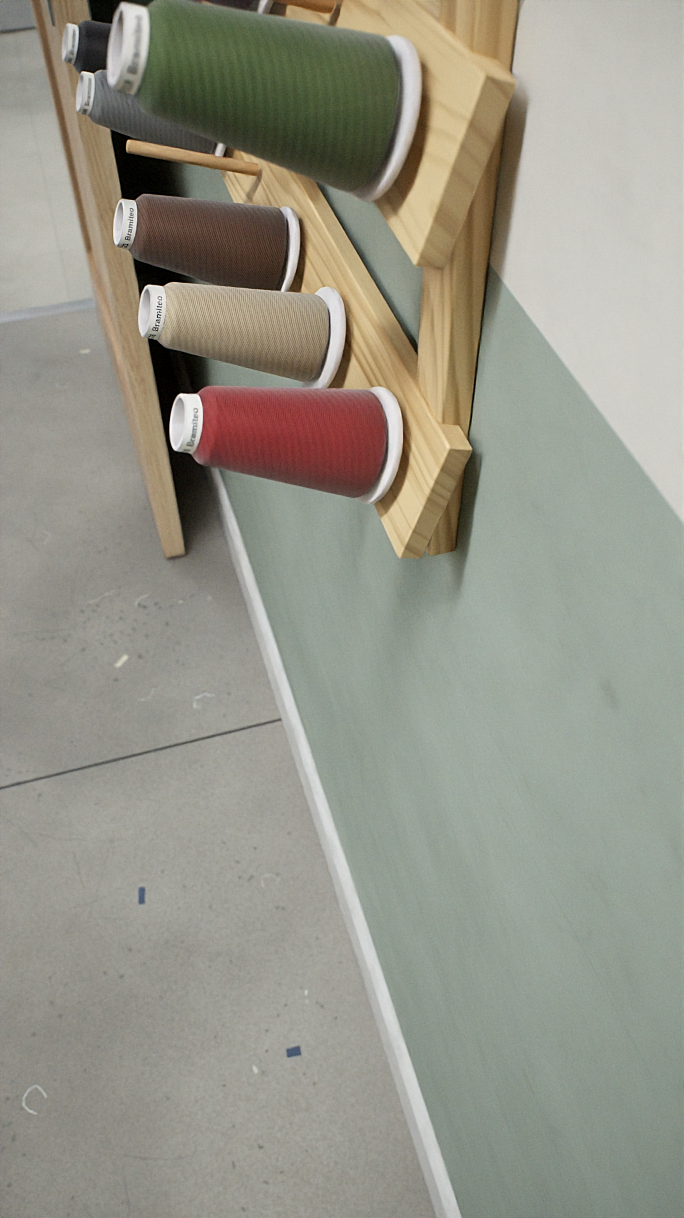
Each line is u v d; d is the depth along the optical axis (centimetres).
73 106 130.5
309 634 126.3
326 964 140.7
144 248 64.8
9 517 200.7
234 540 183.4
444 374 49.9
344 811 130.7
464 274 45.8
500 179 42.8
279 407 51.7
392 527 56.5
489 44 38.4
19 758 163.3
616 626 41.4
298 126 39.5
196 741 165.3
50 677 174.2
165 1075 131.0
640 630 39.4
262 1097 129.2
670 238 31.6
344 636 102.7
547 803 54.3
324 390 53.8
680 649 36.7
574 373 40.1
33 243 271.5
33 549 194.8
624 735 43.0
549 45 36.3
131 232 64.3
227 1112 128.1
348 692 107.8
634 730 41.9
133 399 163.4
